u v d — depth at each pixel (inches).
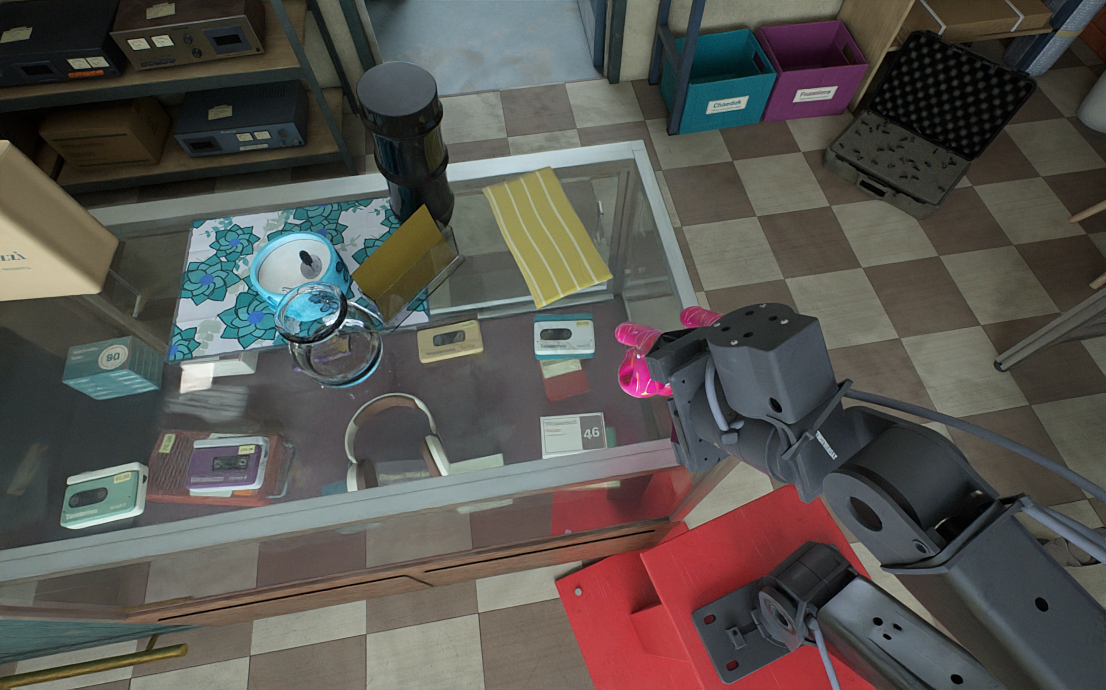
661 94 97.30
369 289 30.13
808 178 87.66
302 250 30.49
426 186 31.07
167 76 70.01
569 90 97.93
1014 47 98.34
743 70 94.94
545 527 44.85
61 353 41.45
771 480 65.03
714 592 24.29
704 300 76.98
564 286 33.10
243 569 43.47
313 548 44.18
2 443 35.80
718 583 24.46
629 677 55.30
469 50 103.41
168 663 56.52
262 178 88.34
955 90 81.97
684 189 86.71
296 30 74.38
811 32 92.74
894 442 12.90
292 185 37.69
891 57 101.75
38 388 39.05
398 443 48.26
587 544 46.68
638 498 45.90
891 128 87.58
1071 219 82.77
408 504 27.52
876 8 84.90
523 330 53.56
